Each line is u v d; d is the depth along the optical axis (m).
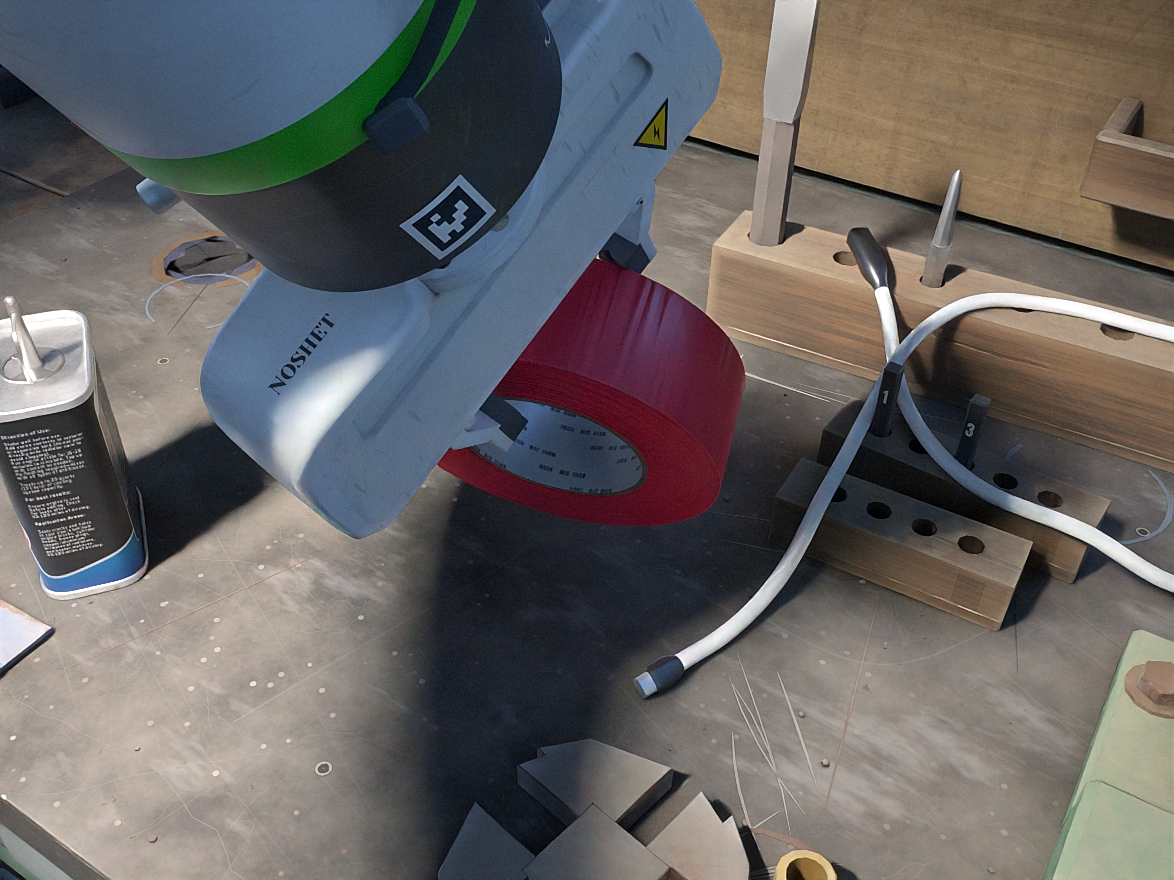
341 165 0.241
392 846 0.429
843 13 0.796
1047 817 0.445
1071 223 0.787
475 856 0.411
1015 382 0.624
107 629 0.509
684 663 0.489
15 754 0.457
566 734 0.470
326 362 0.313
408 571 0.541
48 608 0.518
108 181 0.844
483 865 0.409
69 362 0.489
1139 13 0.696
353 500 0.343
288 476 0.318
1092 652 0.511
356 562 0.544
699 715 0.479
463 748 0.464
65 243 0.773
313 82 0.218
